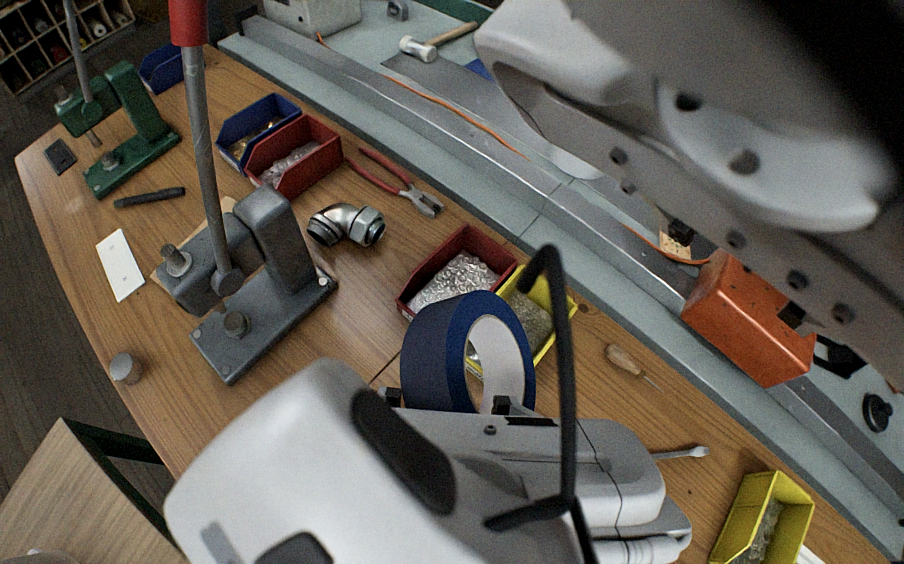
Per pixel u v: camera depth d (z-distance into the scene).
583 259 0.721
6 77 2.042
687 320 0.606
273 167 0.686
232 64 0.874
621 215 0.783
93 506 0.454
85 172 0.650
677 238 0.159
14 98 2.147
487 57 0.109
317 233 0.592
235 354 0.520
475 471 0.139
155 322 0.550
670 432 0.542
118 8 2.539
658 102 0.074
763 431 0.591
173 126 0.755
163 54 0.817
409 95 0.826
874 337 0.070
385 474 0.069
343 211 0.602
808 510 0.430
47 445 0.480
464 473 0.093
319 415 0.071
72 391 1.269
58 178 0.669
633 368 0.569
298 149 0.712
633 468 0.155
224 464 0.074
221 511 0.073
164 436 0.475
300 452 0.071
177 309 0.563
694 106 0.074
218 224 0.342
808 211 0.053
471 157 0.781
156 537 0.452
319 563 0.067
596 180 0.819
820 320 0.089
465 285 0.608
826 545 0.459
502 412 0.237
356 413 0.076
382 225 0.633
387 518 0.067
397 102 0.811
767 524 0.462
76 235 0.607
